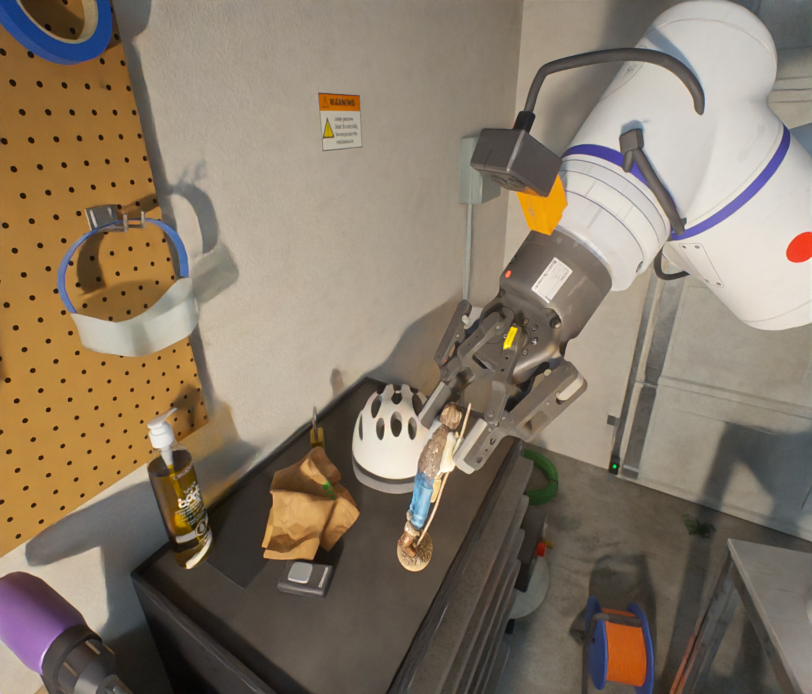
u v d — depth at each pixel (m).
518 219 2.113
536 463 2.313
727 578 0.936
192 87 0.654
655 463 2.145
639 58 0.272
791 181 0.299
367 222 1.114
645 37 0.320
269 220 0.831
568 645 1.546
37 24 0.442
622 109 0.301
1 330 0.491
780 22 1.421
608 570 1.797
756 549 0.914
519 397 0.326
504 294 0.359
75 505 0.595
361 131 1.025
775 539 1.902
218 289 0.760
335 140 0.950
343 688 0.547
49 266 0.519
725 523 1.985
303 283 0.946
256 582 0.679
